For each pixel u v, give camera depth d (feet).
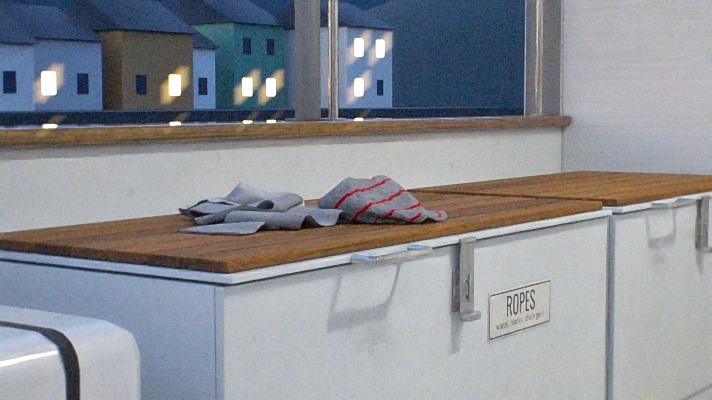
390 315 5.819
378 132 9.090
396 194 6.495
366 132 8.957
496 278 6.639
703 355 9.282
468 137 10.320
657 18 11.110
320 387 5.397
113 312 5.218
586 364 7.613
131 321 5.158
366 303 5.654
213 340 4.894
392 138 9.398
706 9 10.846
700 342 9.218
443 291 6.200
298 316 5.247
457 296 6.295
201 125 7.535
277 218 6.033
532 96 11.889
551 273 7.169
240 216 6.088
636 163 11.316
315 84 8.768
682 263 8.850
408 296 5.939
